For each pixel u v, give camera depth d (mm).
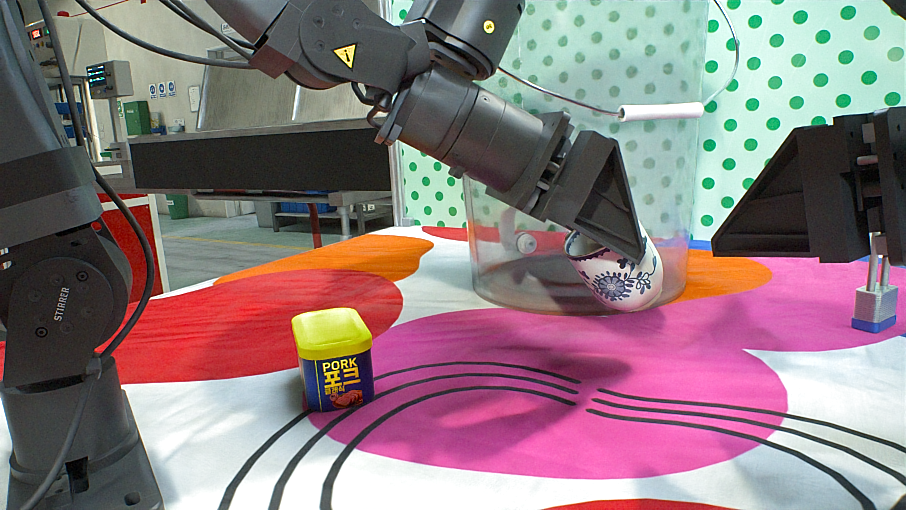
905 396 390
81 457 333
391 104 397
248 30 359
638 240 427
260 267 895
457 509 306
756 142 846
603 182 418
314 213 2146
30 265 308
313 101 2062
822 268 717
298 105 2099
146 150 2104
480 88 415
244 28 360
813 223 282
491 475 334
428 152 422
